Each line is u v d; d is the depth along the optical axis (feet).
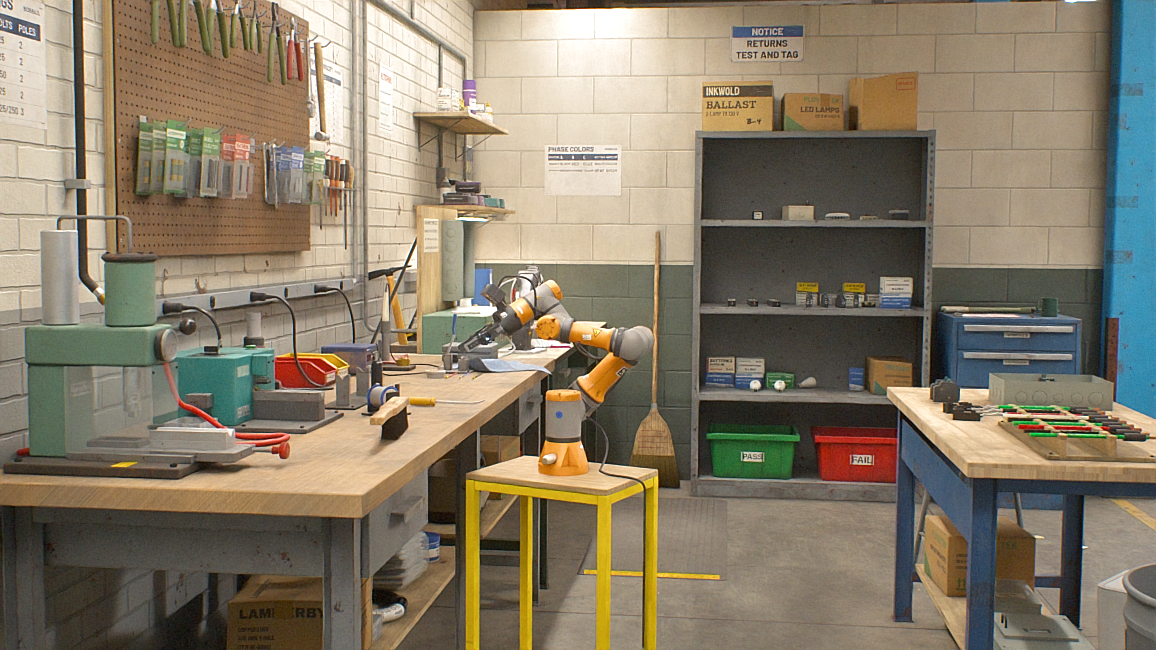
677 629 13.961
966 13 21.378
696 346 20.961
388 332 13.599
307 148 13.435
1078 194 21.339
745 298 22.156
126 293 7.699
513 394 12.131
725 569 16.452
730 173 22.044
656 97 22.150
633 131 22.243
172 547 7.770
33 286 8.337
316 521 7.420
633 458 21.928
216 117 11.035
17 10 8.097
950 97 21.504
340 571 7.542
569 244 22.526
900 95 20.380
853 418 22.052
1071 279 21.446
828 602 15.033
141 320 7.751
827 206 21.866
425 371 12.890
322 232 14.278
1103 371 21.291
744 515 19.703
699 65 22.016
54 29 8.547
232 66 11.373
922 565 14.301
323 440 8.933
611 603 14.933
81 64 8.668
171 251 10.181
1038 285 21.523
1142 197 20.835
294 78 13.000
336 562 7.542
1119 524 19.255
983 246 21.598
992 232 21.563
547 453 10.164
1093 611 14.742
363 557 7.614
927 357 20.484
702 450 22.435
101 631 9.323
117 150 9.255
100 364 7.709
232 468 7.844
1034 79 21.307
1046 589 15.654
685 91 22.078
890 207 21.729
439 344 15.388
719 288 22.204
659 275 22.354
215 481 7.429
